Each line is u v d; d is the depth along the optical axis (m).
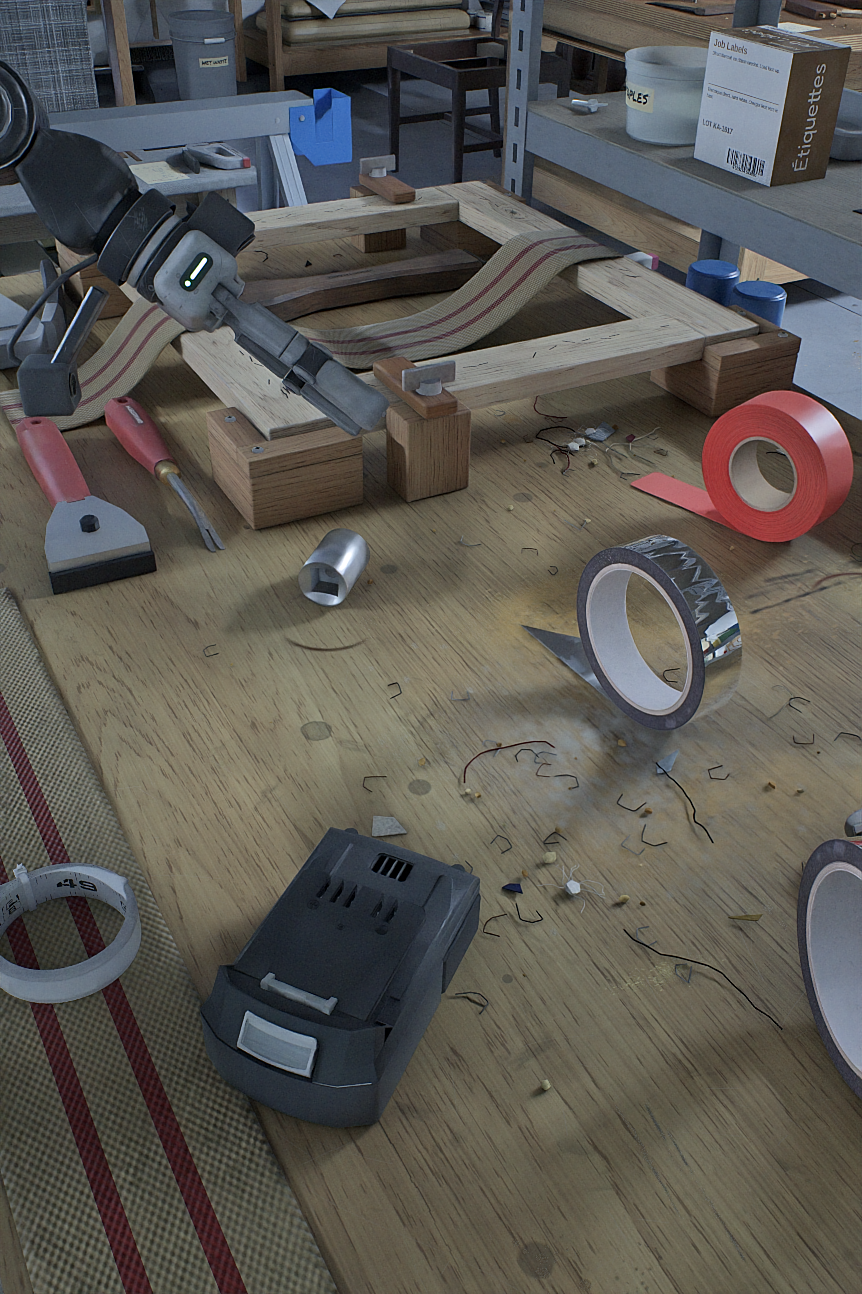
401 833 0.573
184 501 0.805
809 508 0.758
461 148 4.188
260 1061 0.440
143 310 0.960
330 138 2.665
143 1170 0.434
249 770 0.610
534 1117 0.456
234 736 0.631
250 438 0.791
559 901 0.542
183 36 5.187
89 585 0.742
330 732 0.634
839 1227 0.423
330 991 0.444
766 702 0.660
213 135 2.449
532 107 1.307
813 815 0.589
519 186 1.351
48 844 0.564
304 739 0.630
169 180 2.902
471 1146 0.446
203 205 0.547
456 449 0.826
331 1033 0.430
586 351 0.900
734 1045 0.483
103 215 0.532
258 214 1.158
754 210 1.041
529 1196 0.430
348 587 0.716
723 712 0.653
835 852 0.456
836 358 3.225
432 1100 0.461
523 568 0.767
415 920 0.472
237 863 0.558
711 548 0.790
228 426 0.805
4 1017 0.486
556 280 1.196
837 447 0.745
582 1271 0.409
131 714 0.644
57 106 2.709
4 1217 0.421
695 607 0.576
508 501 0.836
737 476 0.794
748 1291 0.405
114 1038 0.479
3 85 0.511
